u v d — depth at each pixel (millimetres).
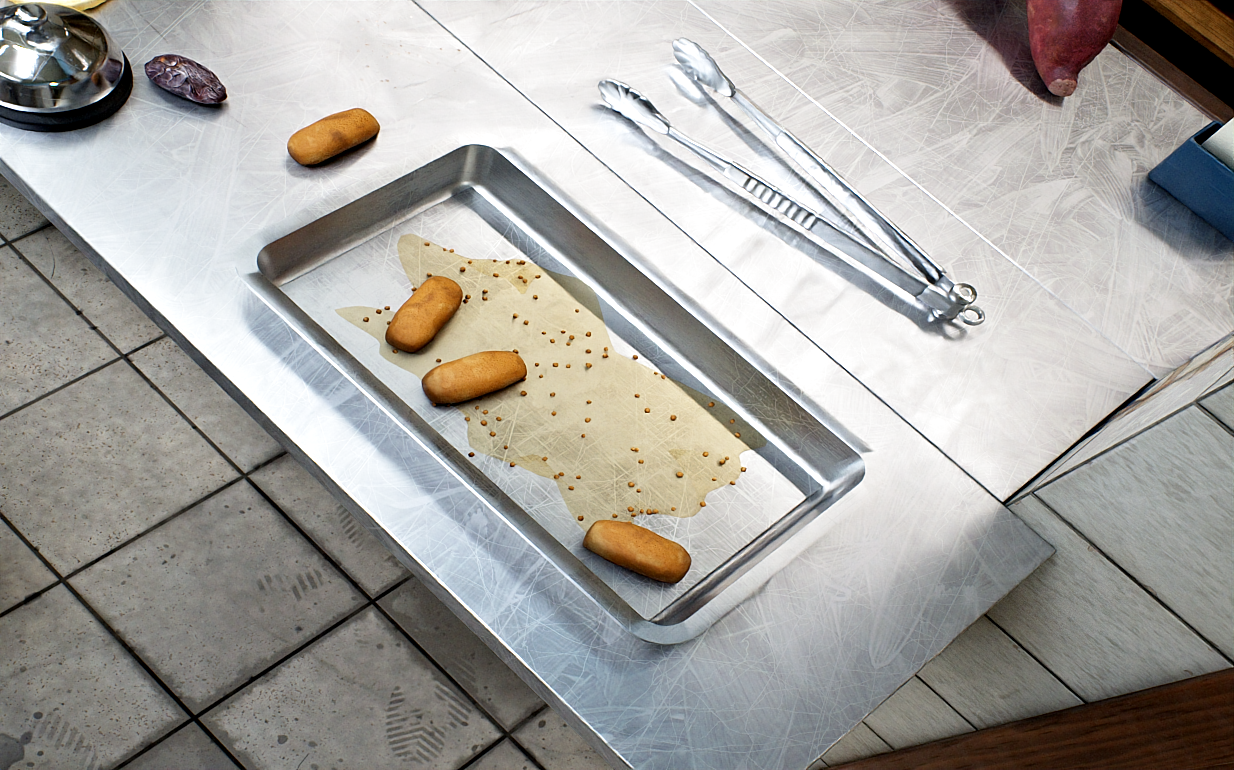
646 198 804
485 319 733
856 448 702
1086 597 756
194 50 787
